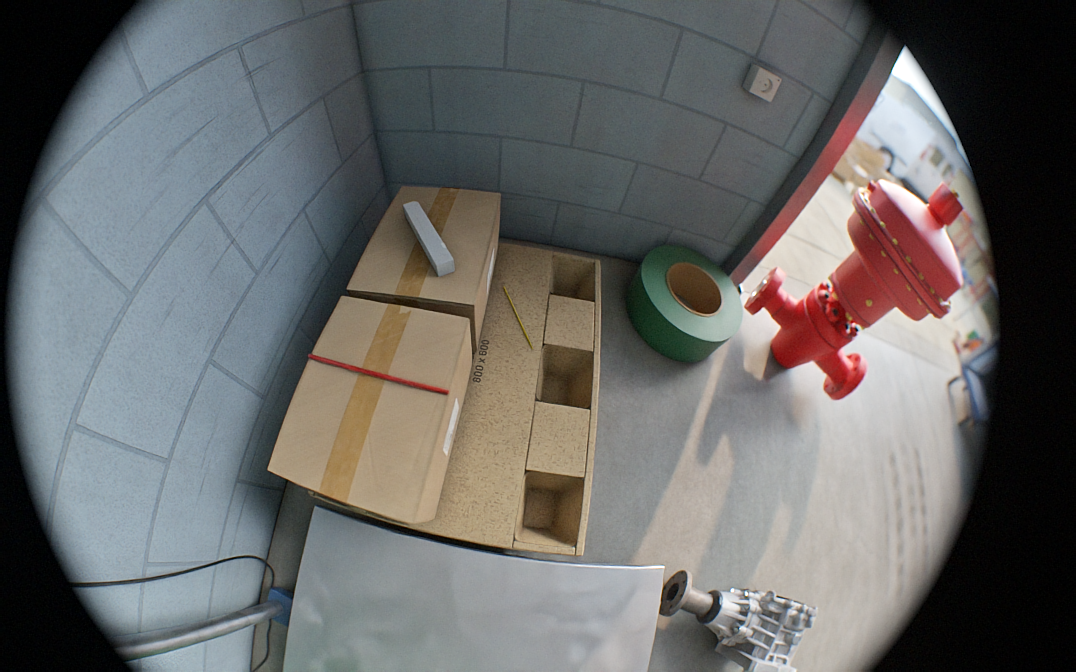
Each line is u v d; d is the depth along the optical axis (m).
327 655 0.417
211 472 0.441
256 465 0.581
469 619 0.497
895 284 0.412
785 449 0.787
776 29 0.351
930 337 1.136
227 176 0.393
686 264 0.947
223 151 0.364
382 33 0.561
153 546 0.270
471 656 0.454
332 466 0.435
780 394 0.886
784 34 0.351
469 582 0.538
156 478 0.308
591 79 0.621
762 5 0.319
